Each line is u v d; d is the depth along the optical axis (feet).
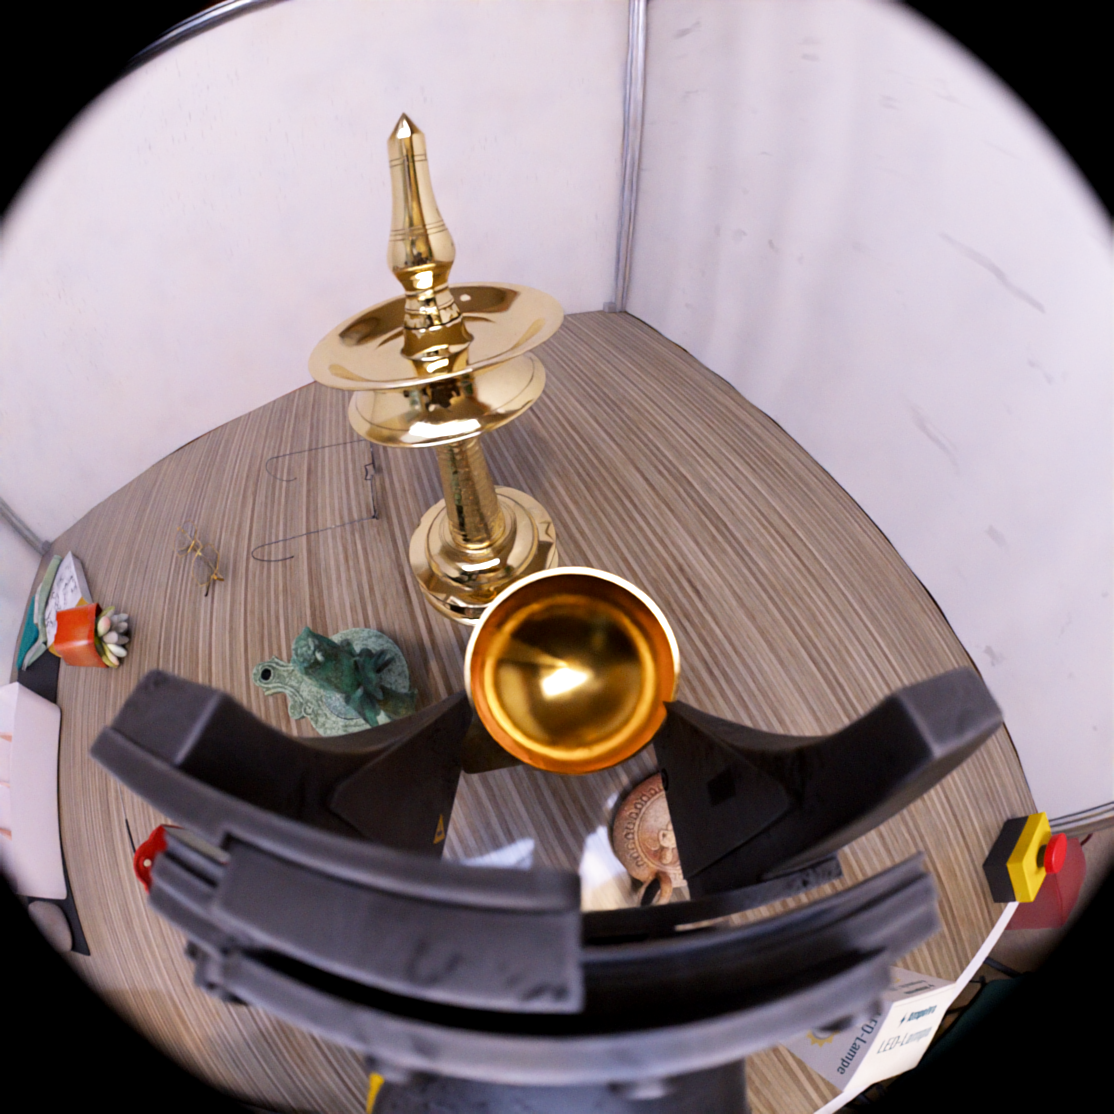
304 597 0.979
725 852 0.206
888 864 0.506
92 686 0.683
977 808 0.505
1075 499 0.364
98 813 0.422
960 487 0.764
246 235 0.960
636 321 2.039
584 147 1.255
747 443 1.379
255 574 1.019
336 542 1.094
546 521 1.004
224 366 1.345
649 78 0.896
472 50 0.672
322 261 1.262
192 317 1.064
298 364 1.597
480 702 0.399
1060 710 0.403
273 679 0.729
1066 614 0.422
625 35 0.698
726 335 1.524
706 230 1.294
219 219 0.819
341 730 0.679
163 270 0.804
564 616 0.459
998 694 0.675
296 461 1.328
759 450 1.358
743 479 1.259
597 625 0.456
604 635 0.456
